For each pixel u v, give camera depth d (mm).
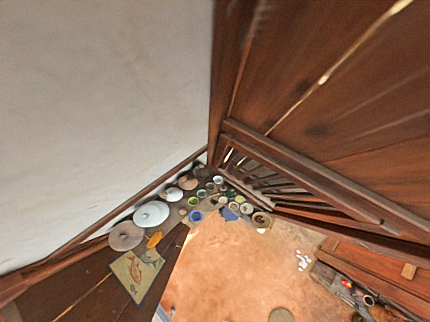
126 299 514
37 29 107
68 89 148
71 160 220
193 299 1655
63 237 410
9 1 91
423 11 133
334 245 1833
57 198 265
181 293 1678
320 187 465
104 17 125
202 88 309
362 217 436
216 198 1344
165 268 816
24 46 108
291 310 1642
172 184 874
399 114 205
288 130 366
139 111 237
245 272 1808
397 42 156
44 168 199
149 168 448
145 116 256
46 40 113
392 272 1263
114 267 592
